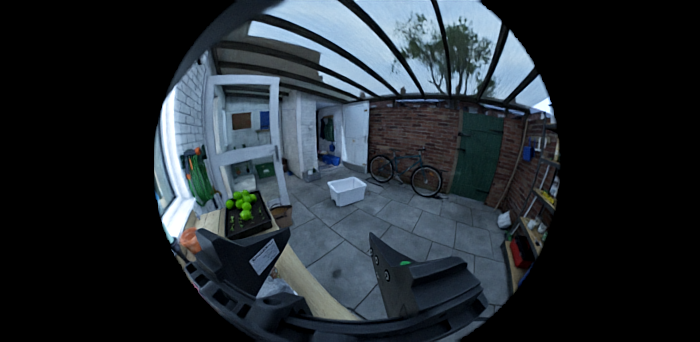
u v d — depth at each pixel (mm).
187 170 345
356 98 3064
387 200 2207
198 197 458
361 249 1208
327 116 4285
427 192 2438
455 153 2030
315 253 1112
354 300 653
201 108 599
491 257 702
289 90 2673
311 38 835
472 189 1873
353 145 3581
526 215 643
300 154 2885
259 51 844
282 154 3596
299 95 2489
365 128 3165
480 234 1096
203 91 556
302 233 1373
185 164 329
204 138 710
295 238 1274
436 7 322
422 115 2319
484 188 1692
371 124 3207
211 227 337
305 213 1771
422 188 2627
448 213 1693
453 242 1123
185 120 334
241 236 352
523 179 903
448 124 2011
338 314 183
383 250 71
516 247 489
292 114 2704
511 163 1241
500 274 450
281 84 2045
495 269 540
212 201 713
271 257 72
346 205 2051
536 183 575
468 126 1745
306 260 1008
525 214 612
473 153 1777
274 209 1482
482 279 527
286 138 3242
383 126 2993
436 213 1739
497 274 473
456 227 1358
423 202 2085
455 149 2017
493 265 597
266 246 70
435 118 2157
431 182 2480
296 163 3017
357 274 907
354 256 1115
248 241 60
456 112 1841
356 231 1484
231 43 542
